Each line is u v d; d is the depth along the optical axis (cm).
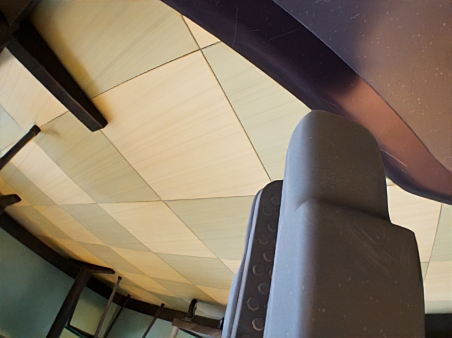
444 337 75.2
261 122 41.9
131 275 148.8
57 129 58.8
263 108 39.9
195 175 56.9
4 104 57.6
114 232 99.8
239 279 6.5
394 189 44.1
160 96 43.3
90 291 202.2
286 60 7.0
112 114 49.7
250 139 45.2
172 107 44.4
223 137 46.5
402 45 5.6
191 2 6.6
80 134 57.6
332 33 6.0
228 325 5.9
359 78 6.7
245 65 35.3
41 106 53.9
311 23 6.0
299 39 6.4
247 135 45.0
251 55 7.5
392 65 6.1
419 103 6.5
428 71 5.8
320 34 6.1
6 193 116.2
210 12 6.6
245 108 40.8
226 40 7.4
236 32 6.9
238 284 6.5
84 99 46.4
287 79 7.7
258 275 6.4
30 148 70.6
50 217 116.6
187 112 44.4
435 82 5.9
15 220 156.9
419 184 8.9
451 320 77.7
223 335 6.2
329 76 6.9
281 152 45.5
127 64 39.9
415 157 8.0
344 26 5.8
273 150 45.6
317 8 5.6
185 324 132.1
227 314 6.4
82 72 43.4
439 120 6.7
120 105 47.2
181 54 36.4
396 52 5.8
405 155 8.0
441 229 48.1
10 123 63.7
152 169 59.7
